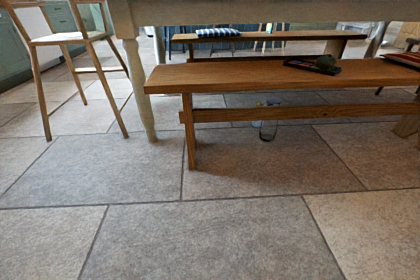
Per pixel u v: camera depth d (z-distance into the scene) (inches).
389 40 130.22
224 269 24.00
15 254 25.81
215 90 27.86
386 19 32.40
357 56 106.72
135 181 36.10
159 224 29.09
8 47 75.38
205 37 59.43
